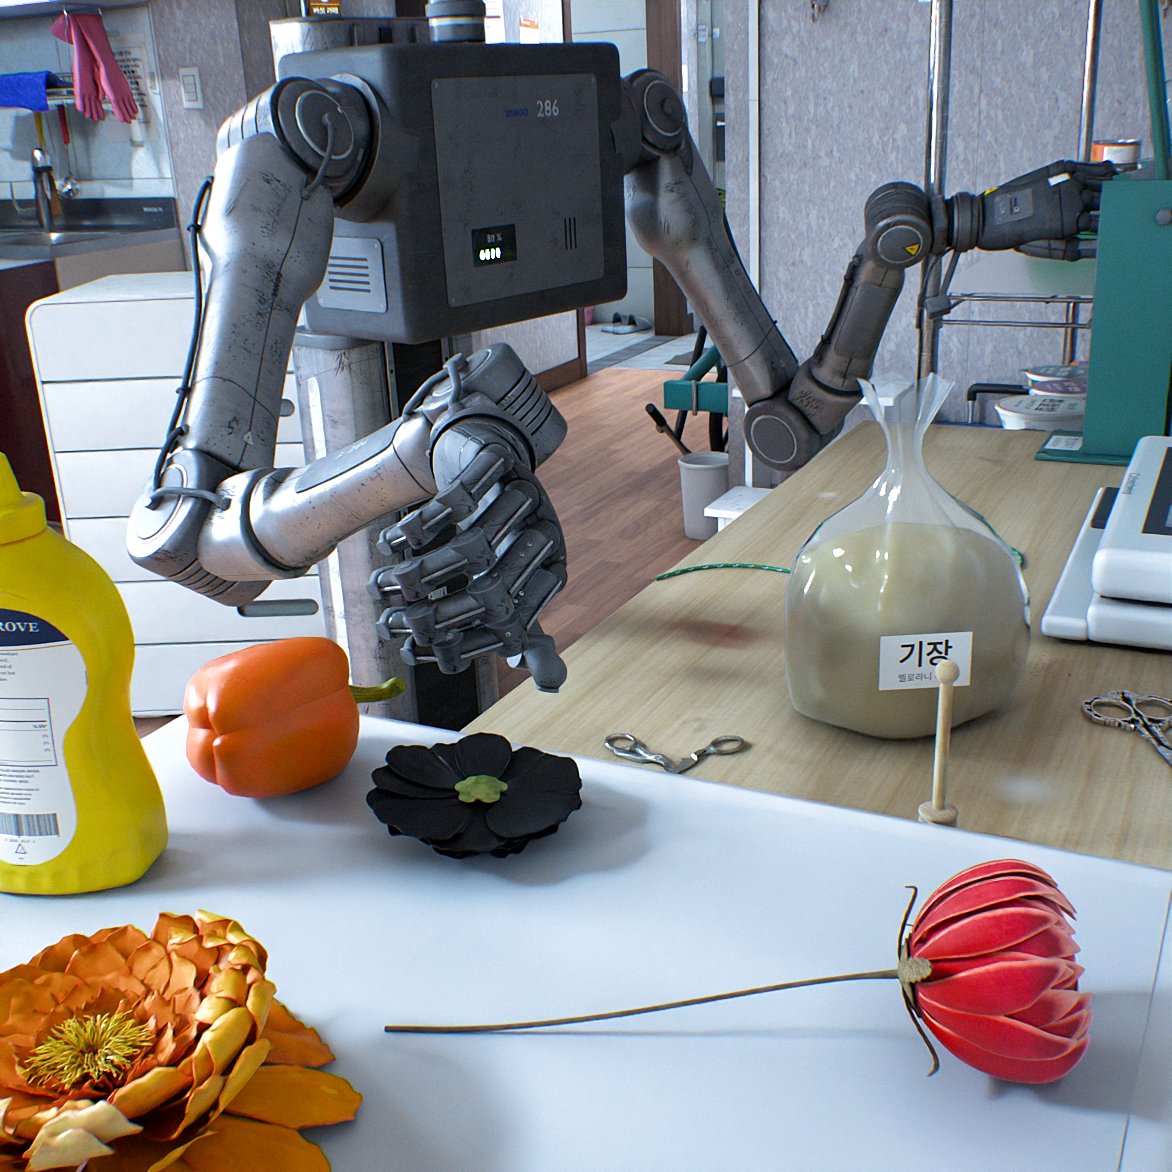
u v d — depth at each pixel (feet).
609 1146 1.430
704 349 21.672
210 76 13.218
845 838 1.992
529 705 3.032
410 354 5.469
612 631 3.428
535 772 2.097
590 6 23.094
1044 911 1.419
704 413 17.446
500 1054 1.577
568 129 4.972
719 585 3.709
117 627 1.864
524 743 2.854
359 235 4.630
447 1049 1.589
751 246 11.237
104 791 1.893
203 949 1.540
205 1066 1.329
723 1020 1.615
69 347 8.468
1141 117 9.659
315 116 4.155
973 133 10.205
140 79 13.616
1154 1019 1.583
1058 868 1.890
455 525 5.847
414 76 4.395
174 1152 1.266
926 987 1.460
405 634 2.272
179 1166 1.364
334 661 2.164
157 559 3.460
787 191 10.991
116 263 13.308
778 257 11.203
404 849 2.021
